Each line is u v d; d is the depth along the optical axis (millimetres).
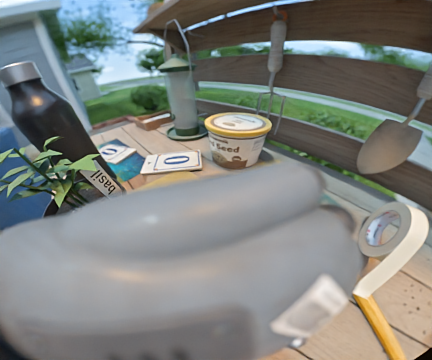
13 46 1016
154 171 288
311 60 199
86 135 198
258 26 212
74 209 133
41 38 1192
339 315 78
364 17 96
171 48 417
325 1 110
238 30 244
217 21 256
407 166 166
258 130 215
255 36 233
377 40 108
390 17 73
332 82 199
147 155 357
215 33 285
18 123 117
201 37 320
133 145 407
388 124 153
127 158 348
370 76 149
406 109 134
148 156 337
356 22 108
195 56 5415
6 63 1105
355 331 57
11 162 550
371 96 165
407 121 126
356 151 232
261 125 235
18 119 114
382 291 84
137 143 416
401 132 144
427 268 81
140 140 431
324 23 139
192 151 336
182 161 307
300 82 241
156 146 392
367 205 191
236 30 247
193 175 281
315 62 196
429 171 137
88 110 5149
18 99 107
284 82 264
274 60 216
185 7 185
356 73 161
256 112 368
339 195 218
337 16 118
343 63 166
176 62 266
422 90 90
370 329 53
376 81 146
